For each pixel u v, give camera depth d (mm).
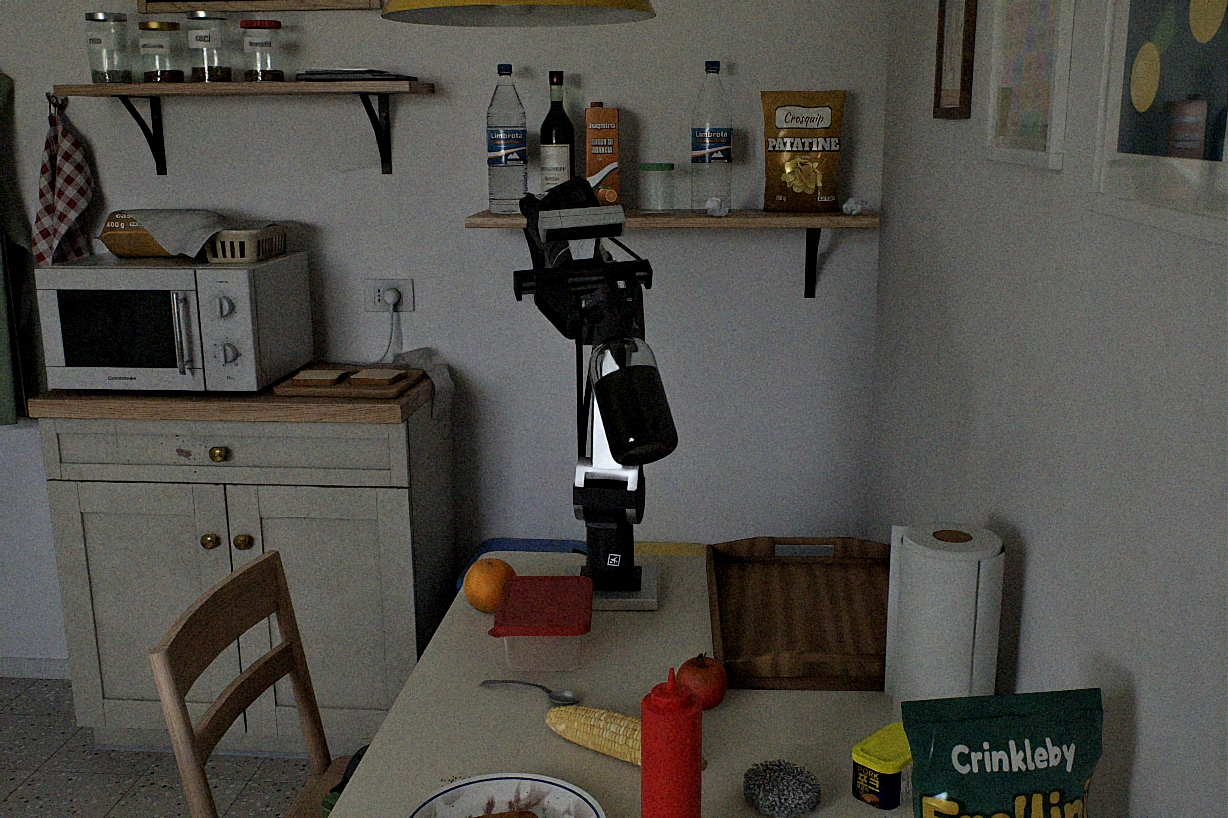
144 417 2507
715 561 1849
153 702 2702
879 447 2639
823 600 1699
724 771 1271
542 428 2888
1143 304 966
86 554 2634
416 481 2577
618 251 2768
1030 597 1310
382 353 2883
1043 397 1269
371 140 2764
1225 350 805
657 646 1574
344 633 2622
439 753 1313
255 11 2709
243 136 2791
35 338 2953
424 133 2748
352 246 2828
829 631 1596
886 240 2576
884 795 1193
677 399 2838
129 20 2753
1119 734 1008
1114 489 1031
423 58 2708
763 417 2828
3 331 2812
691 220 2497
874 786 1197
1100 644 1063
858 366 2777
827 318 2757
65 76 2799
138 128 2811
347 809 1207
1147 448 952
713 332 2791
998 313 1488
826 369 2786
